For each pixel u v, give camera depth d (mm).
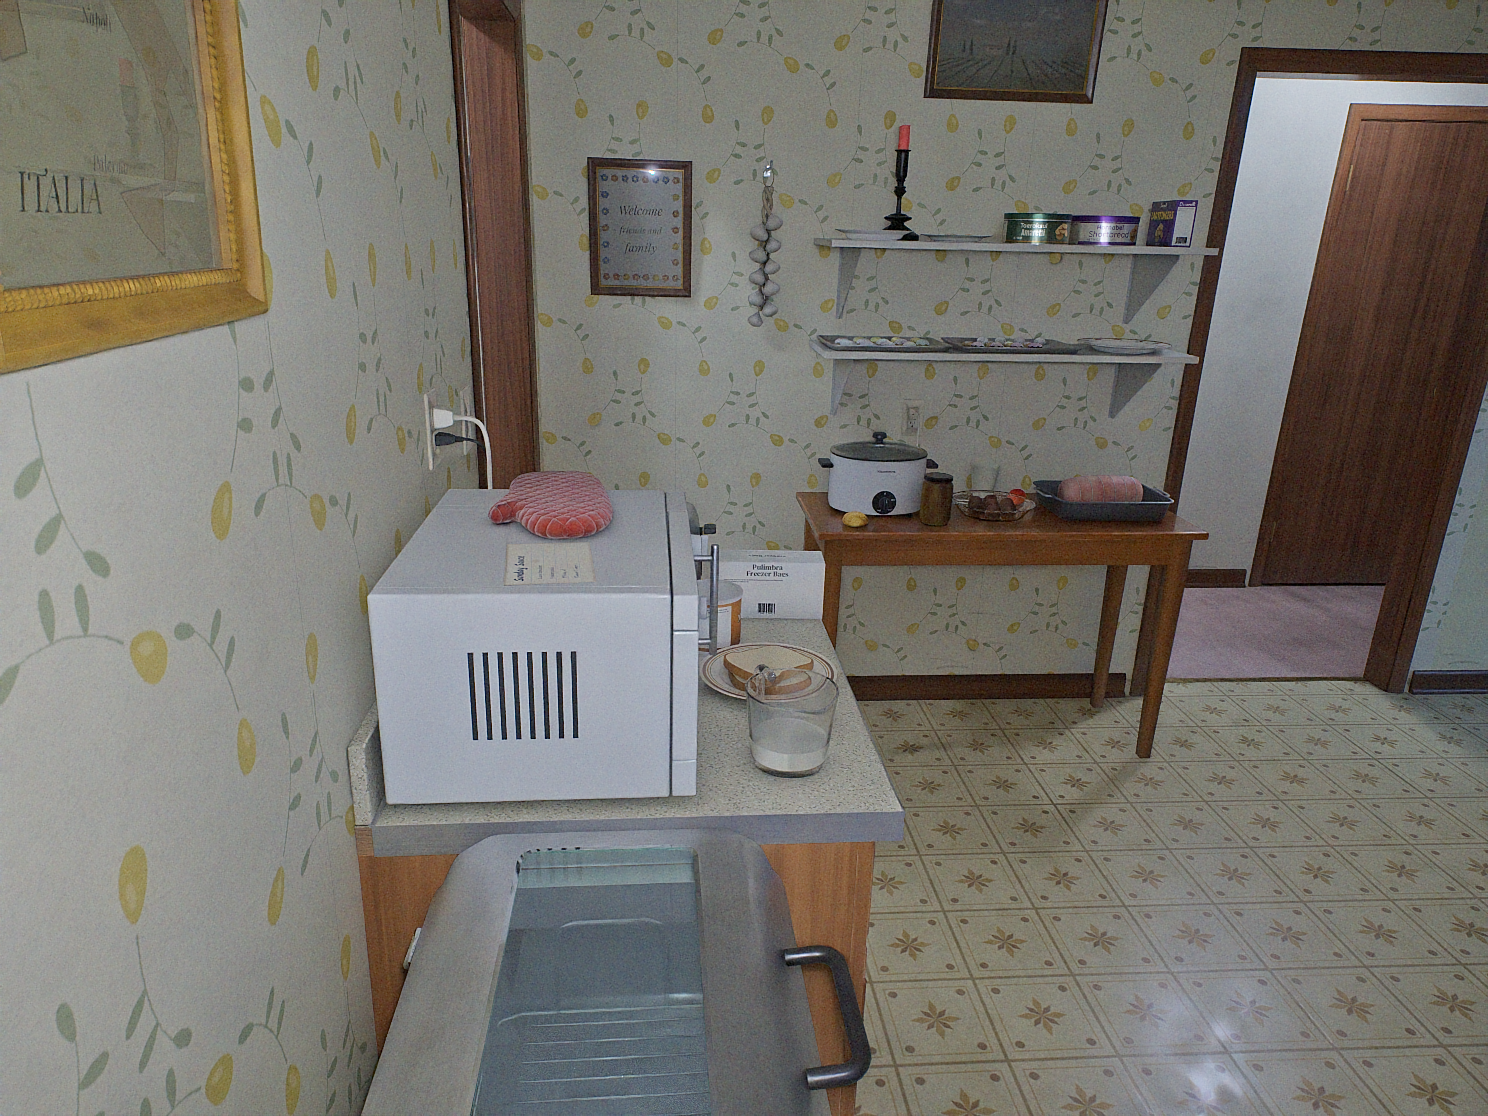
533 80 2829
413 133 1445
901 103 2935
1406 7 2981
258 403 867
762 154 2944
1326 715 3533
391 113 1323
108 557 630
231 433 812
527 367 2803
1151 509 3000
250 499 849
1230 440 4577
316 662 1014
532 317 2788
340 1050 1100
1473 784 3119
